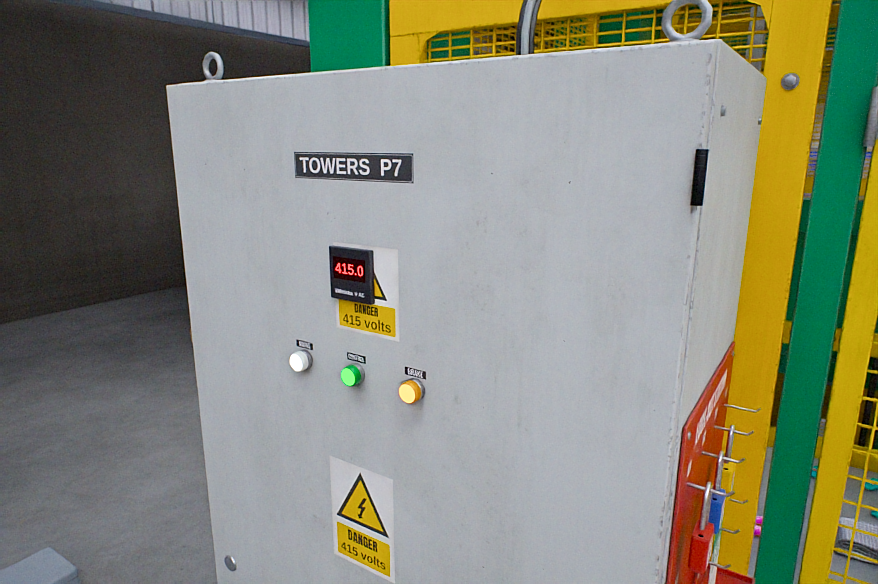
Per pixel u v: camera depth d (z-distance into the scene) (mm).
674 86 534
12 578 1239
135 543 2774
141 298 7123
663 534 634
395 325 771
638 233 578
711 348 732
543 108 605
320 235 814
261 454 989
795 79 876
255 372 954
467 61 642
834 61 856
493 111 636
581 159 594
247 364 961
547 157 613
